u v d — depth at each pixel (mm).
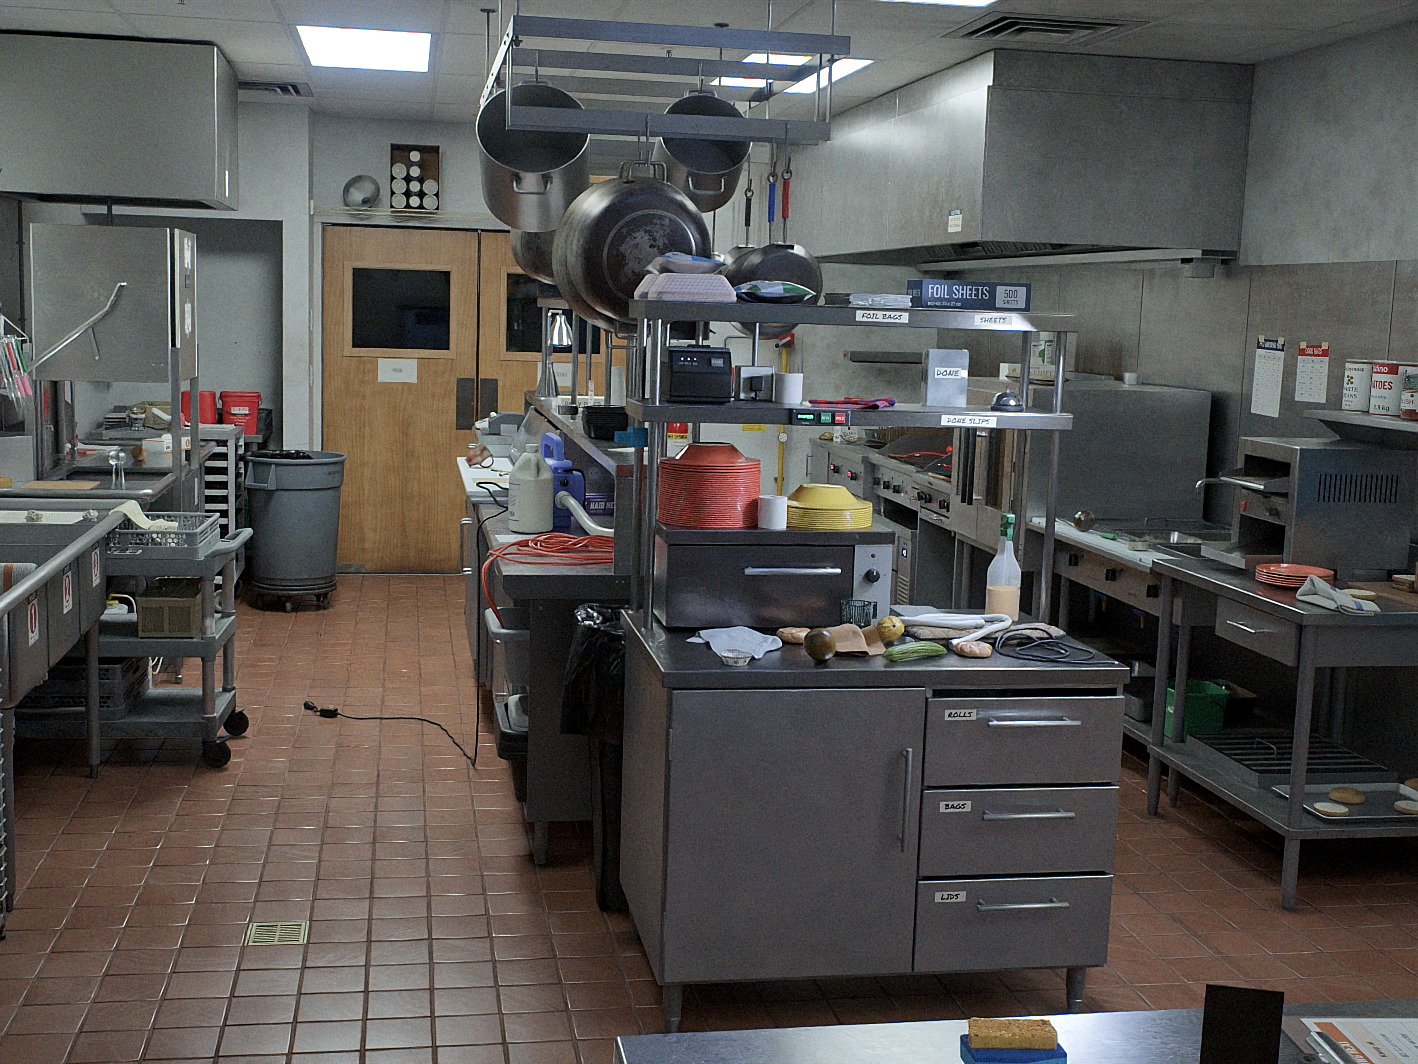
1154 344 7452
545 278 5237
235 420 9279
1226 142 6623
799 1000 4098
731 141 4941
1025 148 6481
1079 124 6505
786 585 4122
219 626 6096
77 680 5792
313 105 9162
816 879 3796
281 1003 3981
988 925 3889
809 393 10418
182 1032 3808
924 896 3850
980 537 7284
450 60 7223
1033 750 3846
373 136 9734
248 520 9682
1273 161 6450
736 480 4102
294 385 9353
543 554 5148
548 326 8003
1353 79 5908
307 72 7760
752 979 3827
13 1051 3686
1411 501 5303
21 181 6821
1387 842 5501
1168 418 6807
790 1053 1802
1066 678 3831
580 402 6767
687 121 4486
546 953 4336
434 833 5275
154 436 8554
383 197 9793
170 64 6858
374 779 5841
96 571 5522
